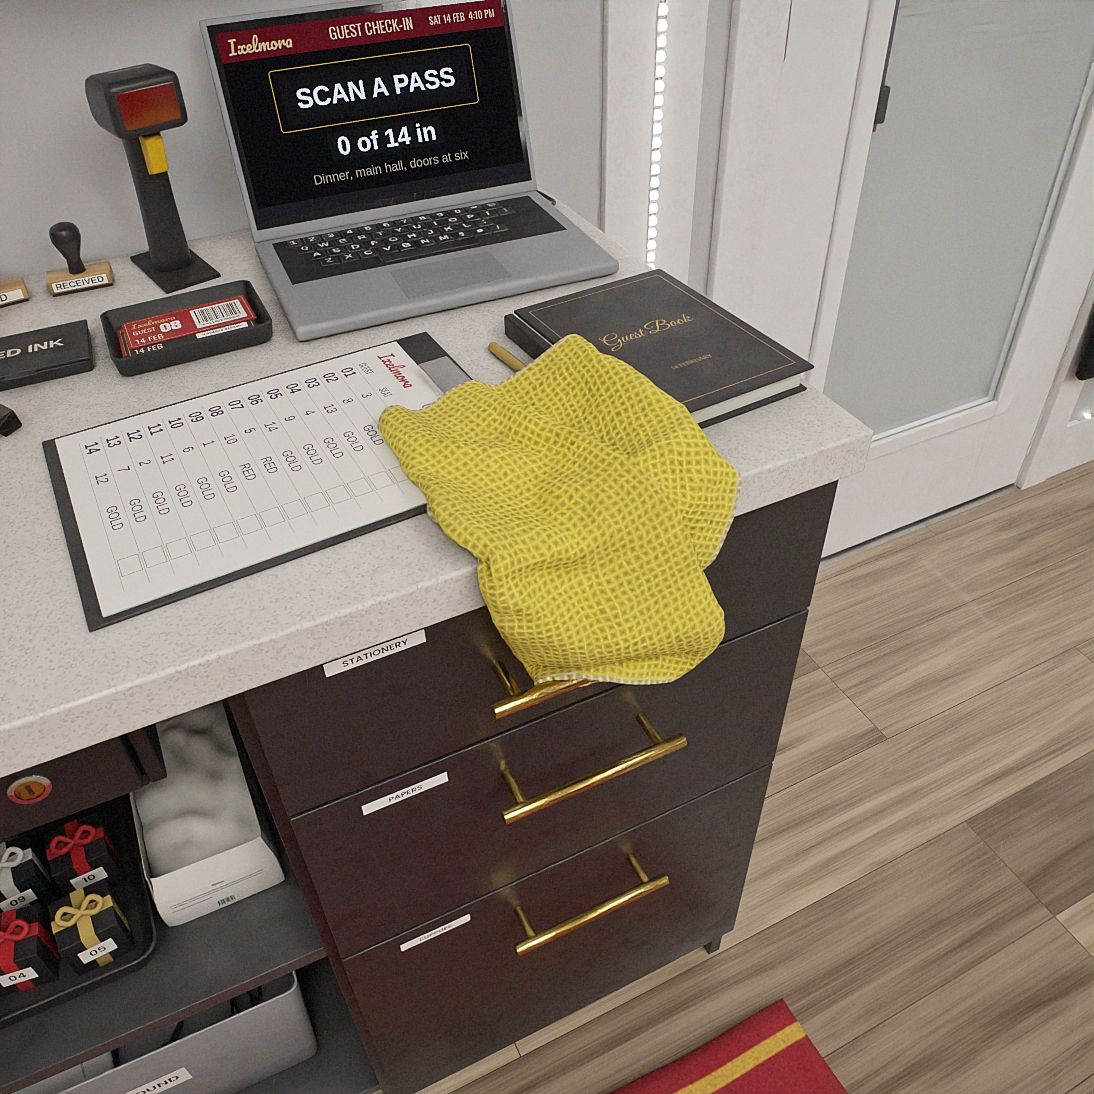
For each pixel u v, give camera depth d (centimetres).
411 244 91.9
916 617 178.7
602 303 80.7
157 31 86.5
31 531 62.7
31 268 93.8
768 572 77.4
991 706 162.1
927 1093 116.1
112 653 54.1
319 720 63.9
